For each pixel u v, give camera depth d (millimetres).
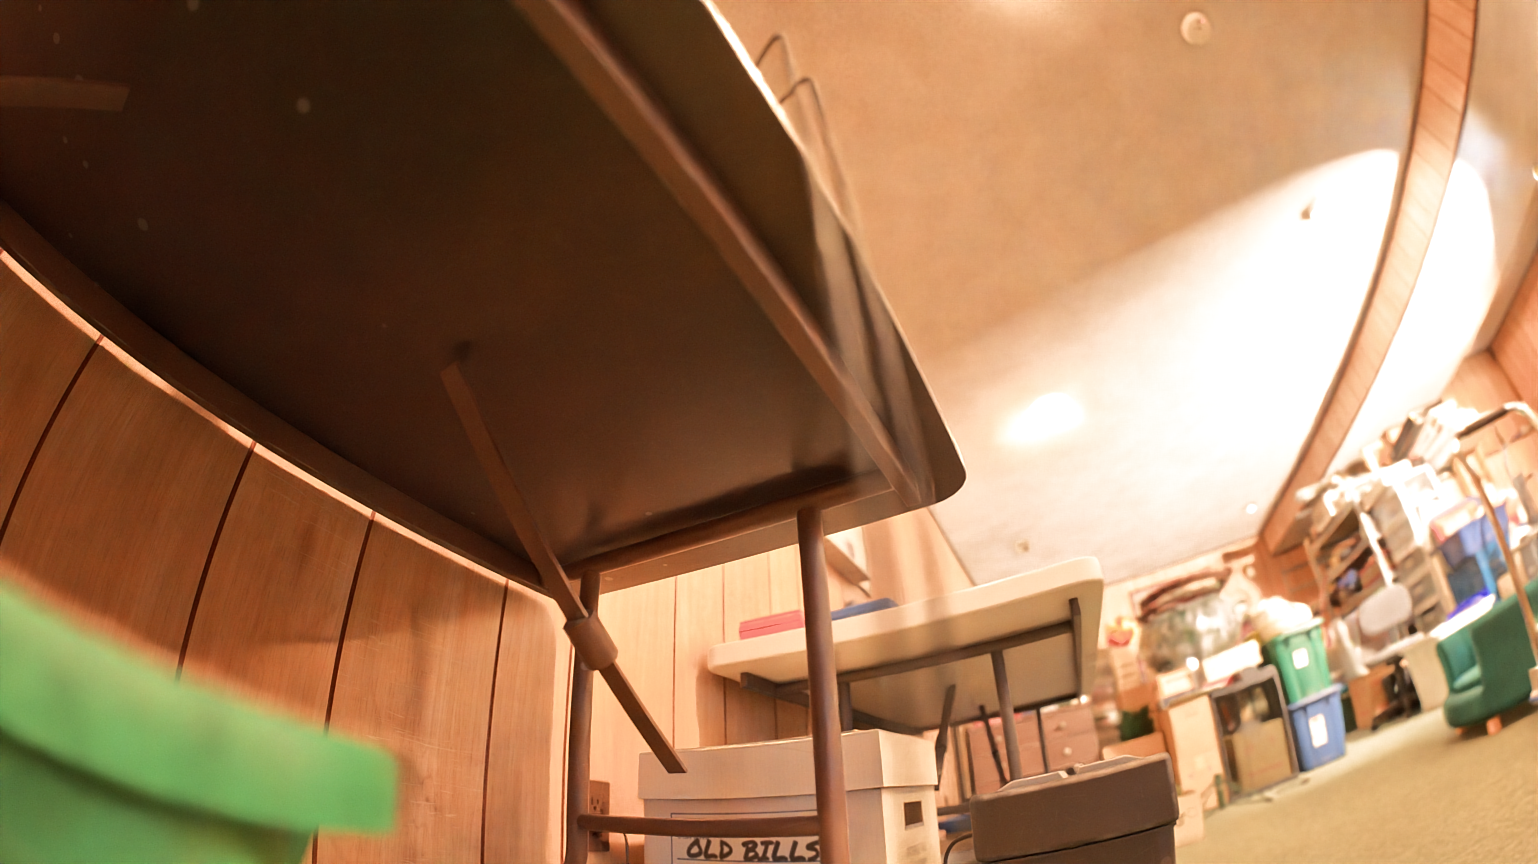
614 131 280
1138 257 2283
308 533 521
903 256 2338
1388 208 1738
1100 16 1383
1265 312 2505
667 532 671
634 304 388
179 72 167
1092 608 962
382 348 396
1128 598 5827
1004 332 2720
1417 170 1421
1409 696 1891
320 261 317
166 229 252
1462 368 2611
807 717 1497
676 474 570
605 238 340
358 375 417
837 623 1014
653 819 496
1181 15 1303
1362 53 1135
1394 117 1310
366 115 240
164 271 280
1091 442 3560
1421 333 2080
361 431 480
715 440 526
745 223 331
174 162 214
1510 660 644
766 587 1521
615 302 386
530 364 429
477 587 729
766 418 503
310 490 536
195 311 322
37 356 232
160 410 373
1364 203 1764
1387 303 2126
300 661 466
